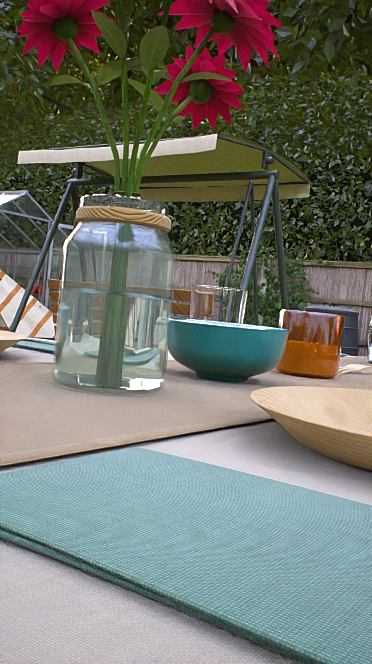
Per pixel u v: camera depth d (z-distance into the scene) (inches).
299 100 370.21
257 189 173.96
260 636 4.83
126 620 5.17
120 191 17.65
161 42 15.29
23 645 4.66
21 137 514.16
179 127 441.29
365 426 15.69
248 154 152.35
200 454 11.44
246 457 11.55
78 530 6.59
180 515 7.37
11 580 5.69
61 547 6.11
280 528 7.24
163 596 5.46
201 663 4.65
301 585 5.75
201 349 21.56
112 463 9.44
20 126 498.29
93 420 13.08
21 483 8.01
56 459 10.10
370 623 5.14
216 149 149.38
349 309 286.77
